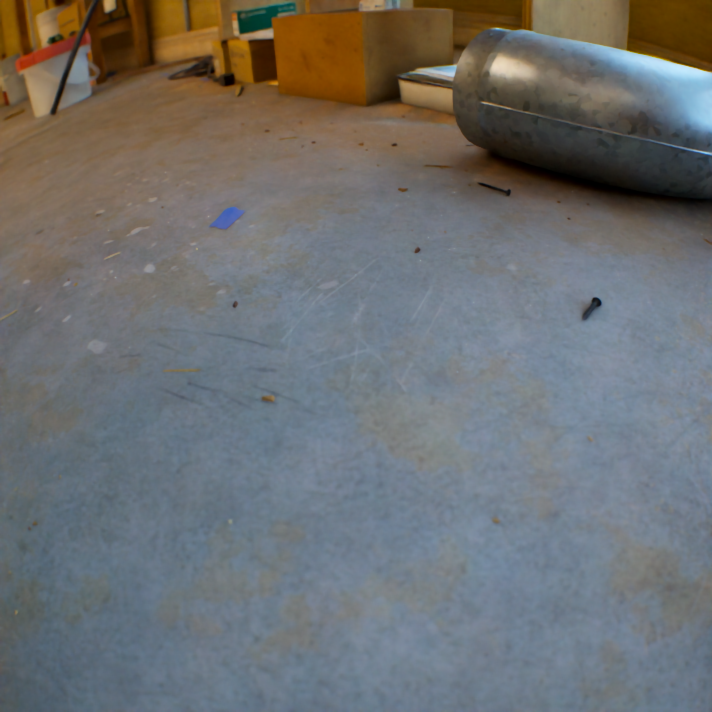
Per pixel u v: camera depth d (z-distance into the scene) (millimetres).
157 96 1143
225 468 252
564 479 237
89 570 203
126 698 155
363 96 781
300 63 840
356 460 254
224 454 259
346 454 258
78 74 1405
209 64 1476
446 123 694
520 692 160
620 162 437
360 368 305
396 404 282
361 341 324
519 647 175
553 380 290
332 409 281
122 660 169
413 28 767
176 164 631
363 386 294
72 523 222
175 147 700
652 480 230
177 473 250
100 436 269
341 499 237
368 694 165
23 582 192
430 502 234
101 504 233
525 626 182
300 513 232
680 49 987
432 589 200
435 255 400
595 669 162
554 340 317
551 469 243
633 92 390
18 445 262
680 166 415
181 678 166
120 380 306
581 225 438
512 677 166
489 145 529
